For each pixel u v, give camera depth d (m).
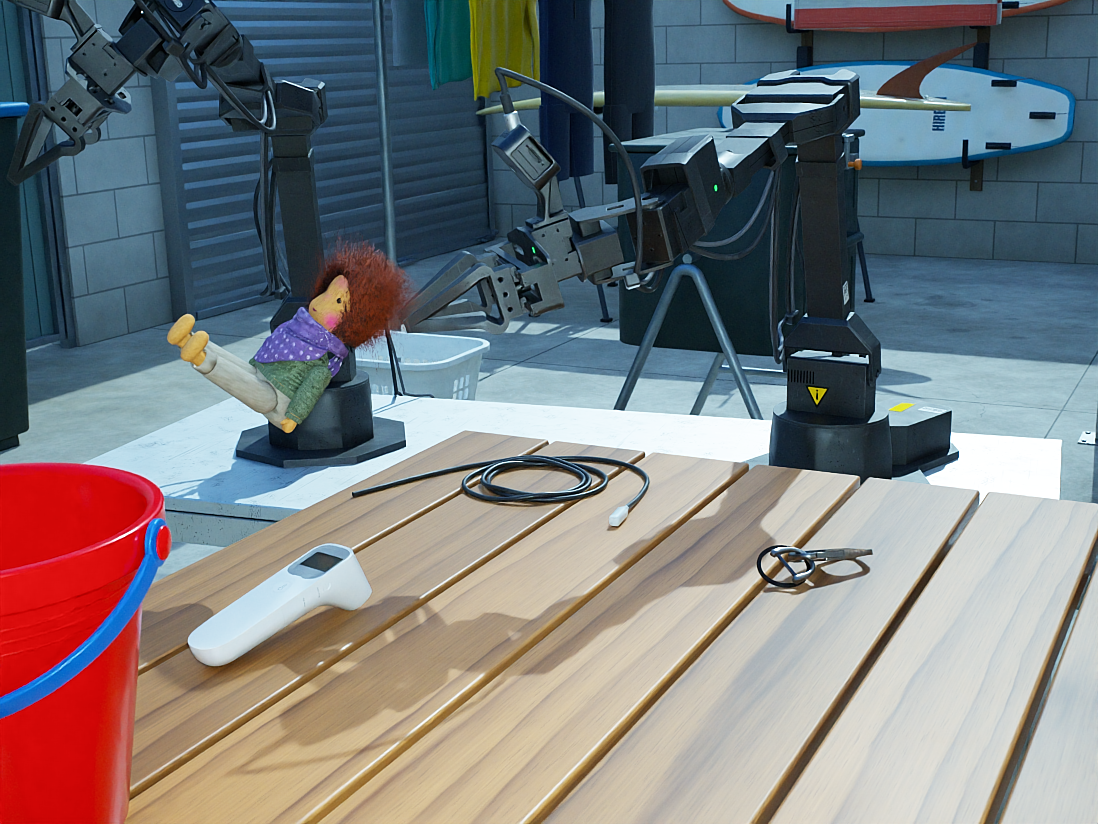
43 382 5.094
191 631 0.990
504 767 0.795
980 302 6.143
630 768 0.791
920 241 7.401
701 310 3.318
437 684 0.900
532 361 5.234
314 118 1.515
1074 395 4.564
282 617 0.950
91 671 0.684
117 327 5.860
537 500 1.245
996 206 7.185
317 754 0.815
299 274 1.678
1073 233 7.048
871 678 0.893
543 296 1.048
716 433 1.756
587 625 0.984
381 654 0.946
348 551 1.001
